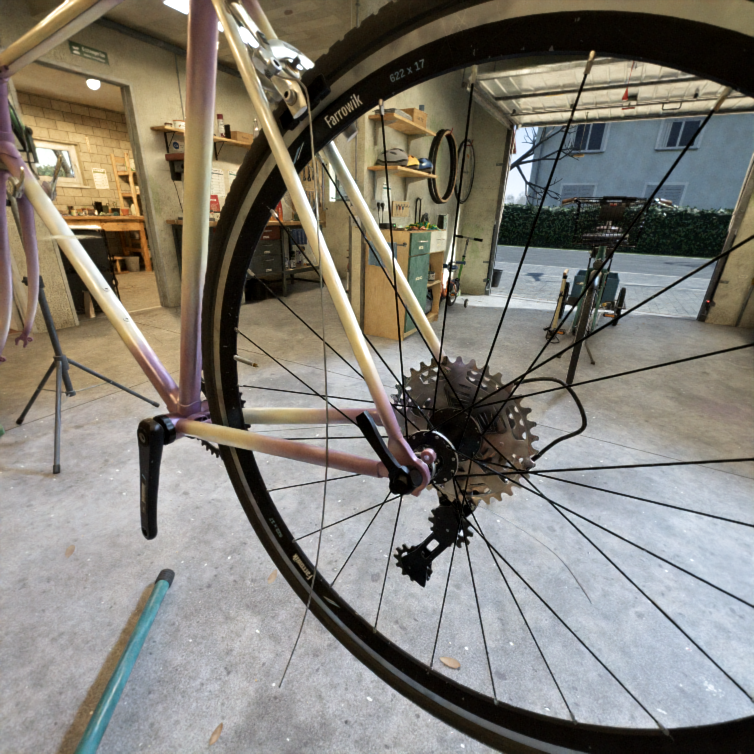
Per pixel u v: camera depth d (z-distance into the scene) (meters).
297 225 4.917
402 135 3.447
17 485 1.543
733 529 1.433
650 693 0.928
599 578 1.221
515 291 5.867
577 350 2.164
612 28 0.222
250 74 0.325
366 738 0.833
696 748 0.300
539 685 0.937
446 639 1.032
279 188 0.382
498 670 0.966
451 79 4.064
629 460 1.826
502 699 0.908
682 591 1.187
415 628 1.057
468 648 1.013
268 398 2.315
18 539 1.297
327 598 0.503
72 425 1.971
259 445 0.421
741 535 1.407
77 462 1.691
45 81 4.831
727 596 1.175
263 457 1.764
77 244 0.641
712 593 1.183
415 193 3.911
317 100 0.316
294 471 1.677
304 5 2.949
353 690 0.916
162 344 3.161
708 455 1.884
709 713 0.894
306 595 0.517
